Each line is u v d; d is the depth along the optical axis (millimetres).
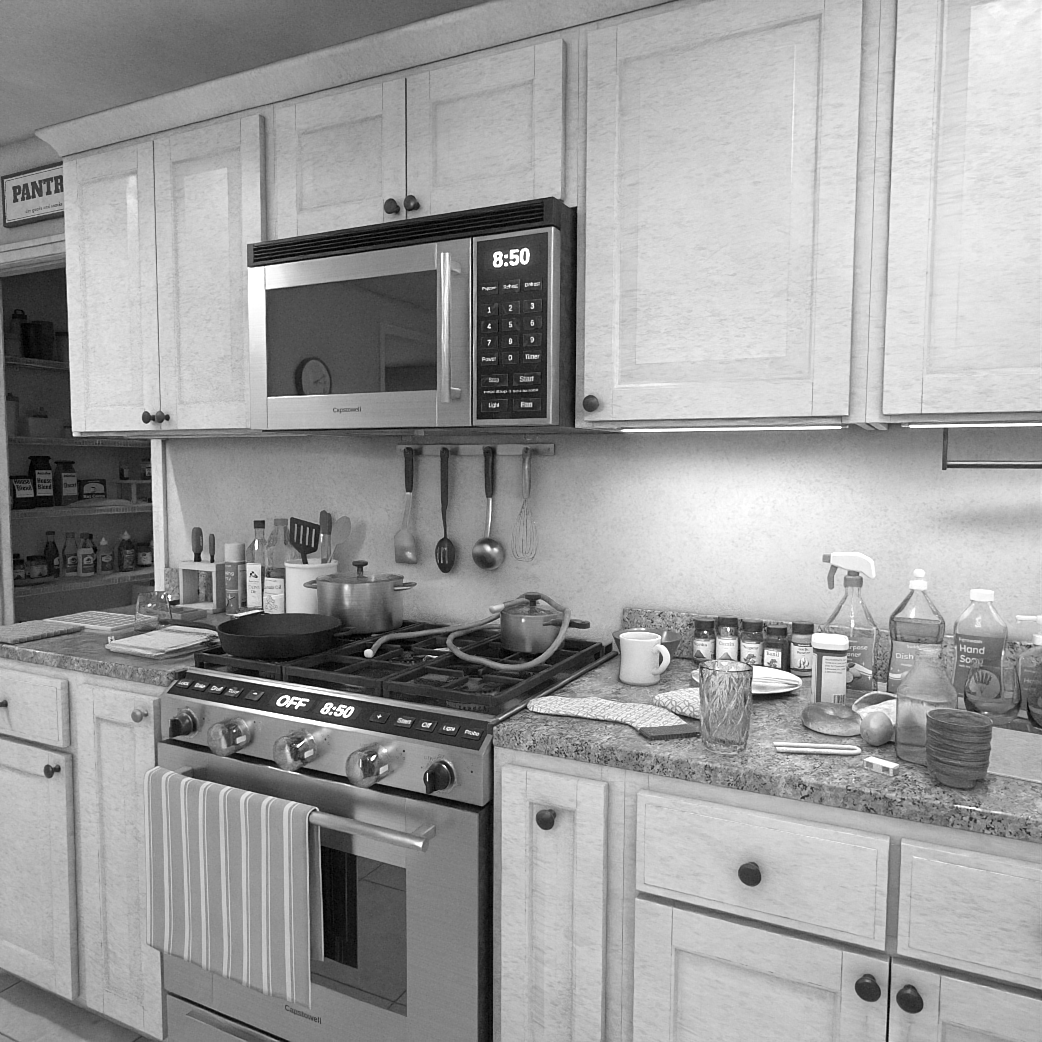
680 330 1492
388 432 1902
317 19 2025
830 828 1114
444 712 1441
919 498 1630
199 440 2510
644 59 1497
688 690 1483
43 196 2739
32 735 1894
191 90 1955
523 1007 1345
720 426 1612
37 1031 1948
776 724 1377
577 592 1976
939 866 1051
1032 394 1254
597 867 1269
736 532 1796
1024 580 1558
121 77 2334
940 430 1606
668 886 1218
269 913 1466
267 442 2388
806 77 1374
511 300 1552
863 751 1248
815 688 1454
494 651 1934
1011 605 1570
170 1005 1714
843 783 1121
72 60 2238
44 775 1885
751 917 1166
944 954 1055
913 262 1315
